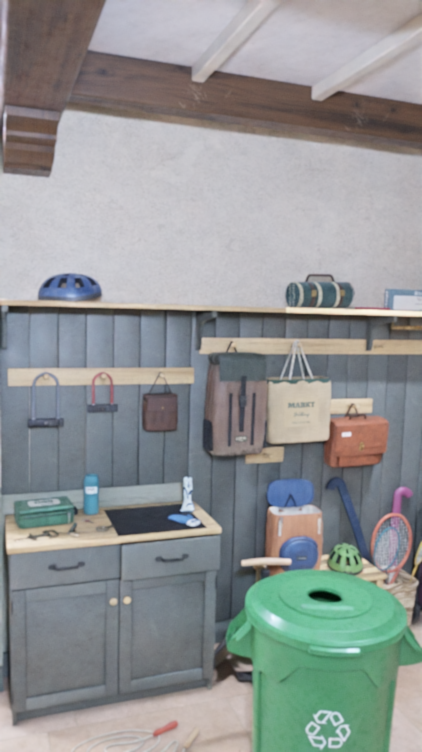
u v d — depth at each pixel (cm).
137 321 303.0
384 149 339.9
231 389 301.5
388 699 219.5
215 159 309.1
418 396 362.5
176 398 303.3
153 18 220.8
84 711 276.2
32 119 237.8
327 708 207.8
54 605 264.1
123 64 254.4
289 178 323.2
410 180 347.4
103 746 254.3
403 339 354.9
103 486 306.1
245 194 316.2
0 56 205.9
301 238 329.1
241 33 217.8
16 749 251.0
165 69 260.2
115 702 282.6
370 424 336.7
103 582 269.5
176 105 263.4
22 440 290.9
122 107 264.8
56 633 265.7
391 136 299.2
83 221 291.2
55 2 152.9
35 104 231.6
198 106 266.5
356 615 215.6
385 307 341.2
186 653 287.0
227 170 311.7
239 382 302.6
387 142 307.4
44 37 173.2
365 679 208.4
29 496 296.5
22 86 212.7
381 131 297.0
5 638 299.8
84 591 267.1
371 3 205.6
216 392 300.8
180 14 217.2
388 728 221.5
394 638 209.4
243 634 223.4
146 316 304.2
